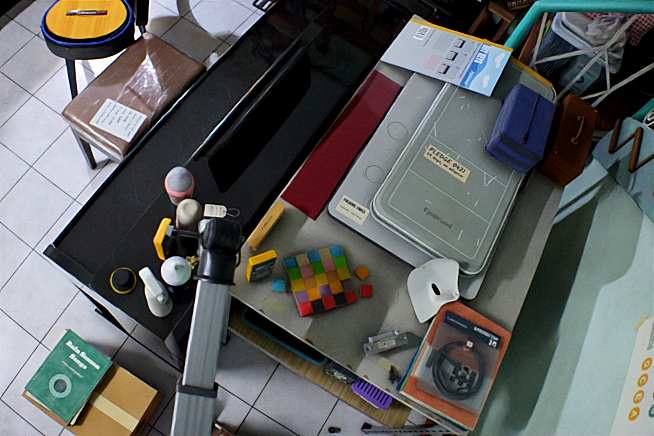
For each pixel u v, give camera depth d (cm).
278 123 156.7
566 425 125.0
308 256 138.4
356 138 158.7
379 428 202.8
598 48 185.9
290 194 146.2
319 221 145.3
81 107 191.7
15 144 229.8
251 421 206.3
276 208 138.3
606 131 219.3
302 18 194.4
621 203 168.7
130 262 130.0
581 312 154.2
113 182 153.3
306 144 156.1
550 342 162.3
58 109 242.4
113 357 203.8
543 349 164.0
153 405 186.3
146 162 157.7
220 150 136.5
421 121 162.2
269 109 158.0
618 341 125.6
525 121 149.8
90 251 141.9
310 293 134.5
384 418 177.2
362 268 141.4
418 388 128.2
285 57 166.7
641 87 229.4
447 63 170.6
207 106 170.0
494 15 289.1
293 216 144.1
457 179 150.7
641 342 115.4
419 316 139.2
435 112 159.1
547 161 164.4
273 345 179.3
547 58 203.5
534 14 188.5
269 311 132.0
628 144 183.3
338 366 166.5
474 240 143.7
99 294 125.0
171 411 200.6
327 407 215.5
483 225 146.4
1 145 227.8
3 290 202.4
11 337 195.7
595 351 133.6
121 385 176.1
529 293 203.5
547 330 169.5
